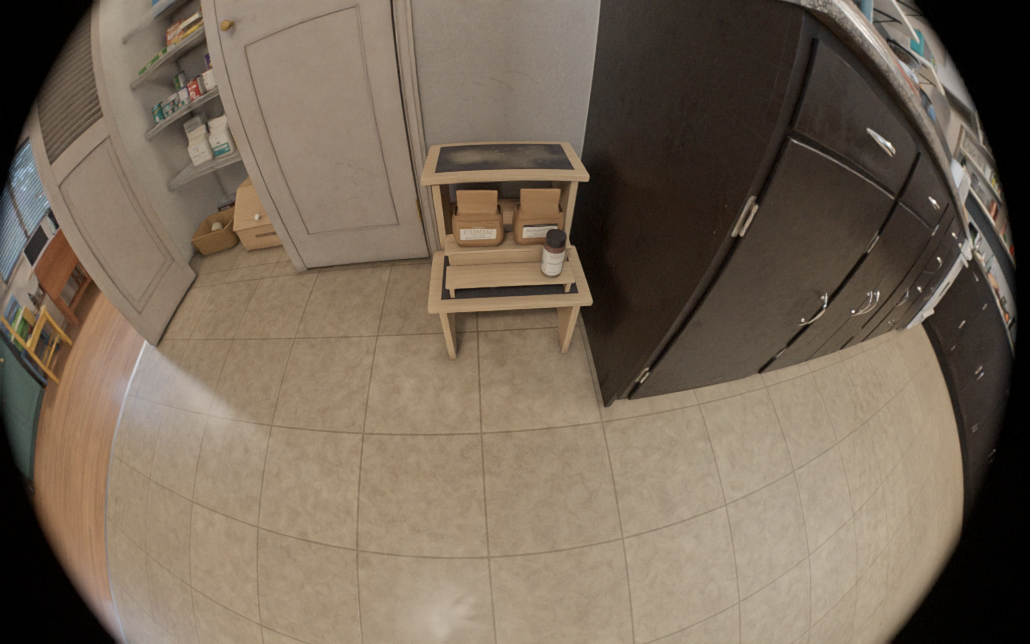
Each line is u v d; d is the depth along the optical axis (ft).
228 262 3.790
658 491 2.084
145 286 2.486
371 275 3.540
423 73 2.048
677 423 2.445
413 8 1.591
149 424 2.034
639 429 2.435
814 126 0.592
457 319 3.155
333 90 2.019
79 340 2.507
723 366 1.984
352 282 3.472
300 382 2.652
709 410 2.497
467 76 2.112
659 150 1.440
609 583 1.647
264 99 1.890
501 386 2.710
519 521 2.000
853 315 1.631
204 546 1.421
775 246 1.047
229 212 4.117
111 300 1.872
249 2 1.099
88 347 2.468
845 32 0.239
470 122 2.445
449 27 1.761
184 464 1.889
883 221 0.895
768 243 1.034
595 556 1.799
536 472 2.242
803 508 1.697
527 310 3.232
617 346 2.282
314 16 1.442
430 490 2.135
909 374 2.289
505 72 2.106
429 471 2.231
